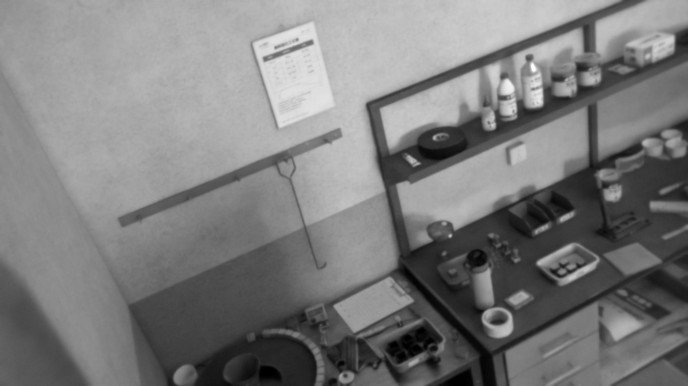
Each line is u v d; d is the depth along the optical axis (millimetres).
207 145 2152
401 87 2375
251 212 2326
